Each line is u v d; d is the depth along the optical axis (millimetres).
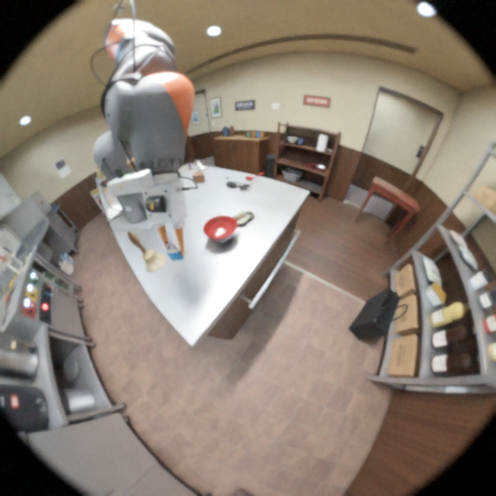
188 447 334
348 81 875
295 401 603
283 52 922
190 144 3578
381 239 1592
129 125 121
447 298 424
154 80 98
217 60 1156
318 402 570
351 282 1206
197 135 3713
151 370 713
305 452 304
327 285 1210
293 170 2383
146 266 394
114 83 71
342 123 1374
